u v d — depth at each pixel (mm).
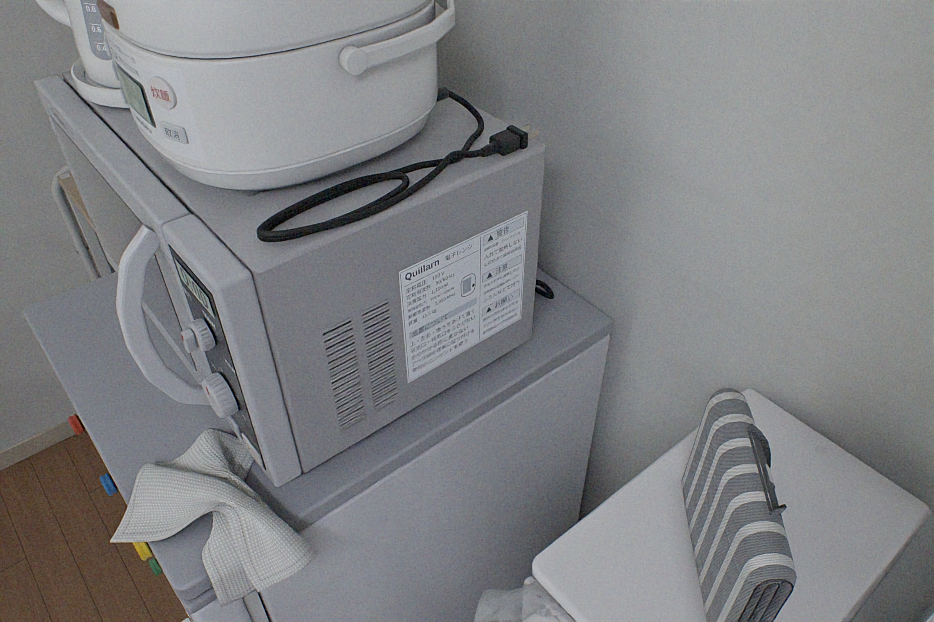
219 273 514
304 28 501
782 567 477
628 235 865
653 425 984
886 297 642
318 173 580
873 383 690
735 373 824
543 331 861
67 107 713
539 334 857
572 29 795
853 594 596
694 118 720
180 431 744
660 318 883
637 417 1005
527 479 957
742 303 773
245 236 548
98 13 659
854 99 591
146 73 517
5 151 1602
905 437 687
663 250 830
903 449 695
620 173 831
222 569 629
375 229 572
